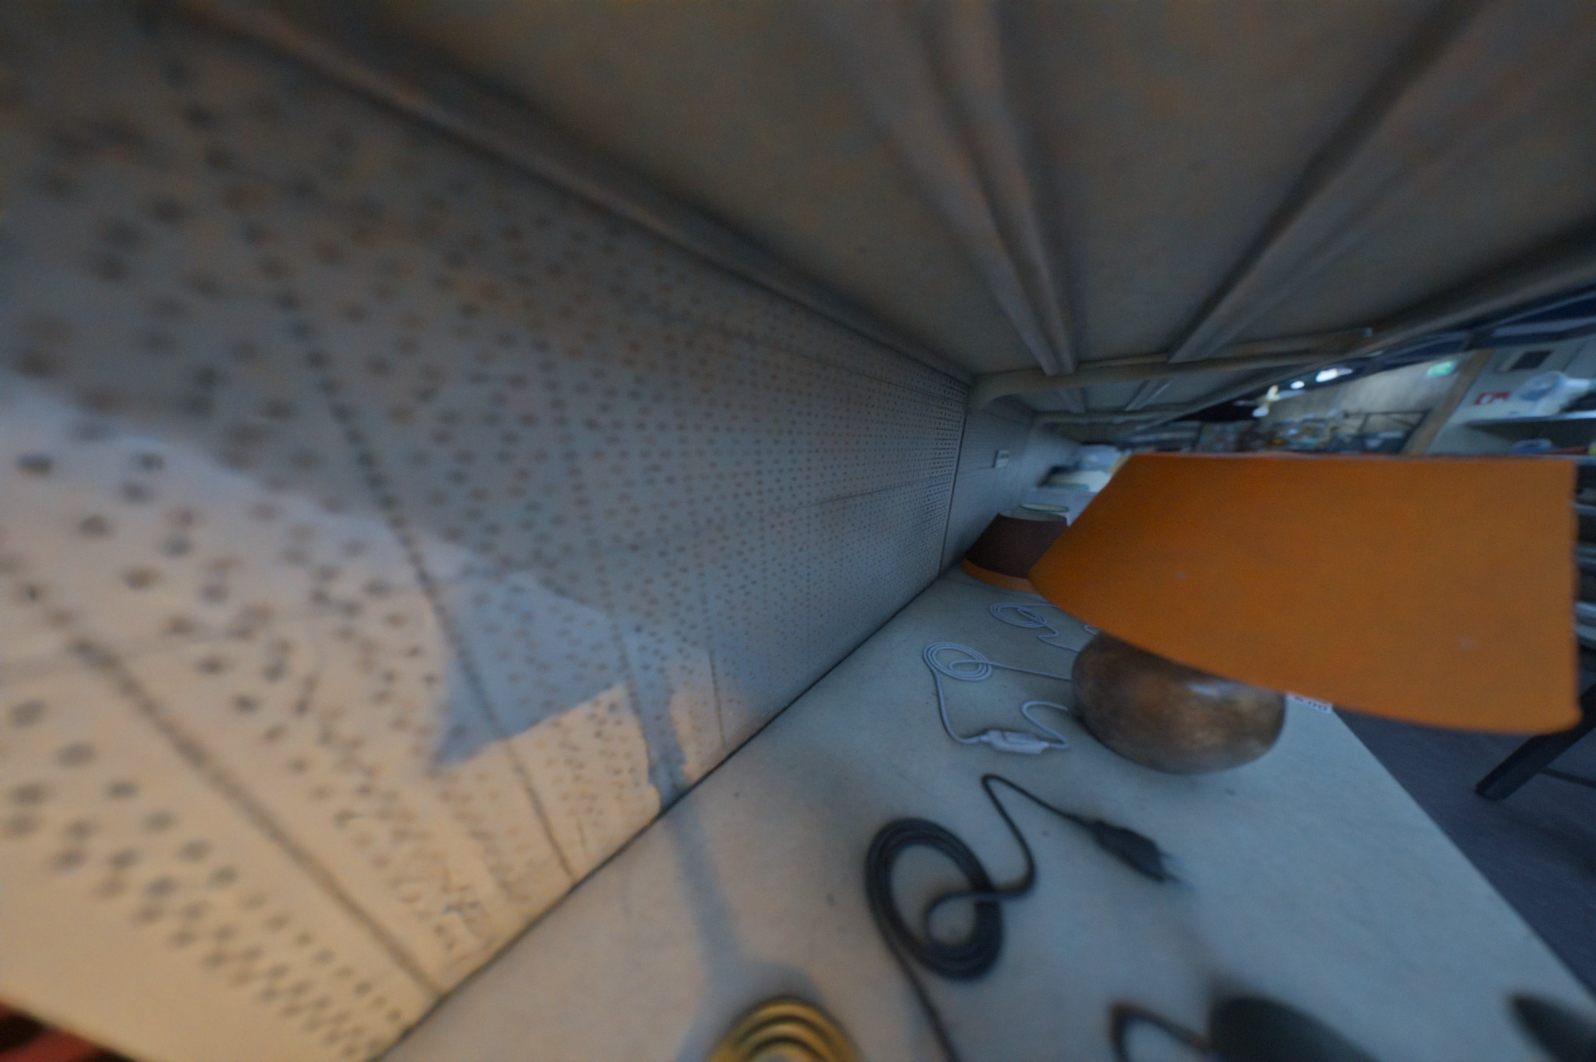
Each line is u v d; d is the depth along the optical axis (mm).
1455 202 203
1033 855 286
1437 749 1171
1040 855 286
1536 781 1059
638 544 239
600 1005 209
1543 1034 121
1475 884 267
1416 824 310
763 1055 190
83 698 109
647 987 216
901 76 118
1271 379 603
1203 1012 207
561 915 249
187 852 171
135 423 105
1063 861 282
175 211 141
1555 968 224
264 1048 159
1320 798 333
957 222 195
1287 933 240
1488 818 955
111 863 142
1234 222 222
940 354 541
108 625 109
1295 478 219
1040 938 238
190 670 122
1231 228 228
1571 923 745
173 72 137
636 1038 197
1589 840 901
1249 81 136
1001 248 220
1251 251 247
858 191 195
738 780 350
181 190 102
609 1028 201
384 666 159
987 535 883
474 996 212
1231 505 239
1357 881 269
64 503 100
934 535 853
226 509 120
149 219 100
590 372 193
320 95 115
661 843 294
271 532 128
